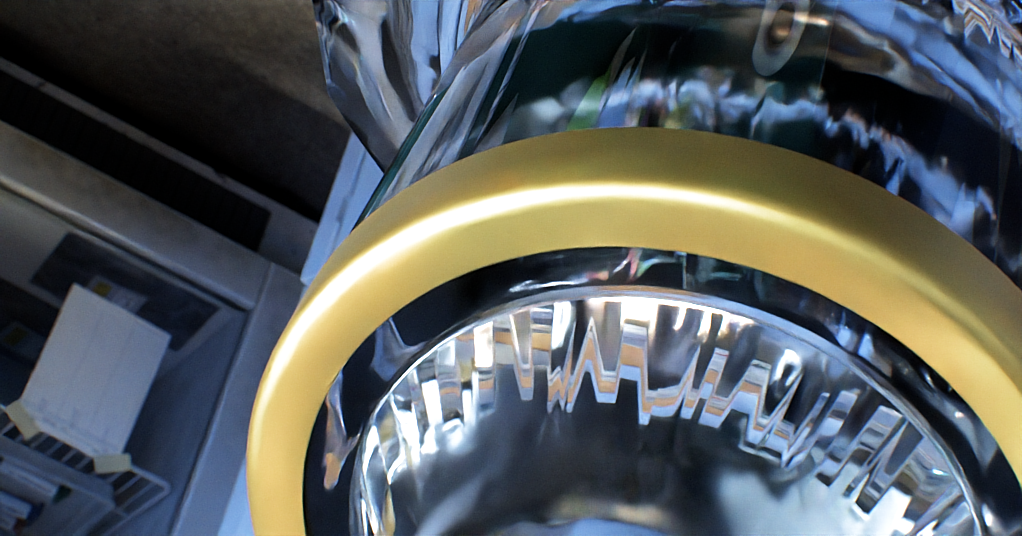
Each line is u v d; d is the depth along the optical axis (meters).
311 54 2.247
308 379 0.127
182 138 2.425
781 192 0.115
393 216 0.123
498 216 0.118
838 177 0.118
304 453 0.130
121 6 2.258
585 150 0.119
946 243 0.118
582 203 0.117
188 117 2.389
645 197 0.116
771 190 0.115
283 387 0.127
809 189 0.116
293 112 2.335
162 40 2.288
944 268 0.116
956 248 0.118
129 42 2.305
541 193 0.117
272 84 2.304
